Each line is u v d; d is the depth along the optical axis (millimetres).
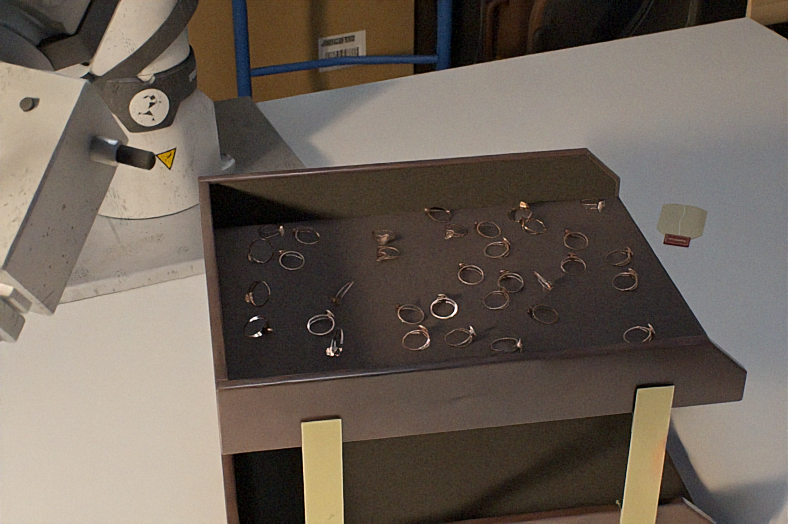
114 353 1111
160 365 1097
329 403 790
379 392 792
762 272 1219
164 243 1232
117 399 1058
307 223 1017
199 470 985
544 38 2613
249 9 2470
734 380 832
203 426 1029
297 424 794
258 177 995
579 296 931
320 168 1005
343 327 898
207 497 960
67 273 551
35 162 518
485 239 997
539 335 890
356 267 963
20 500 957
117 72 1205
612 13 2458
